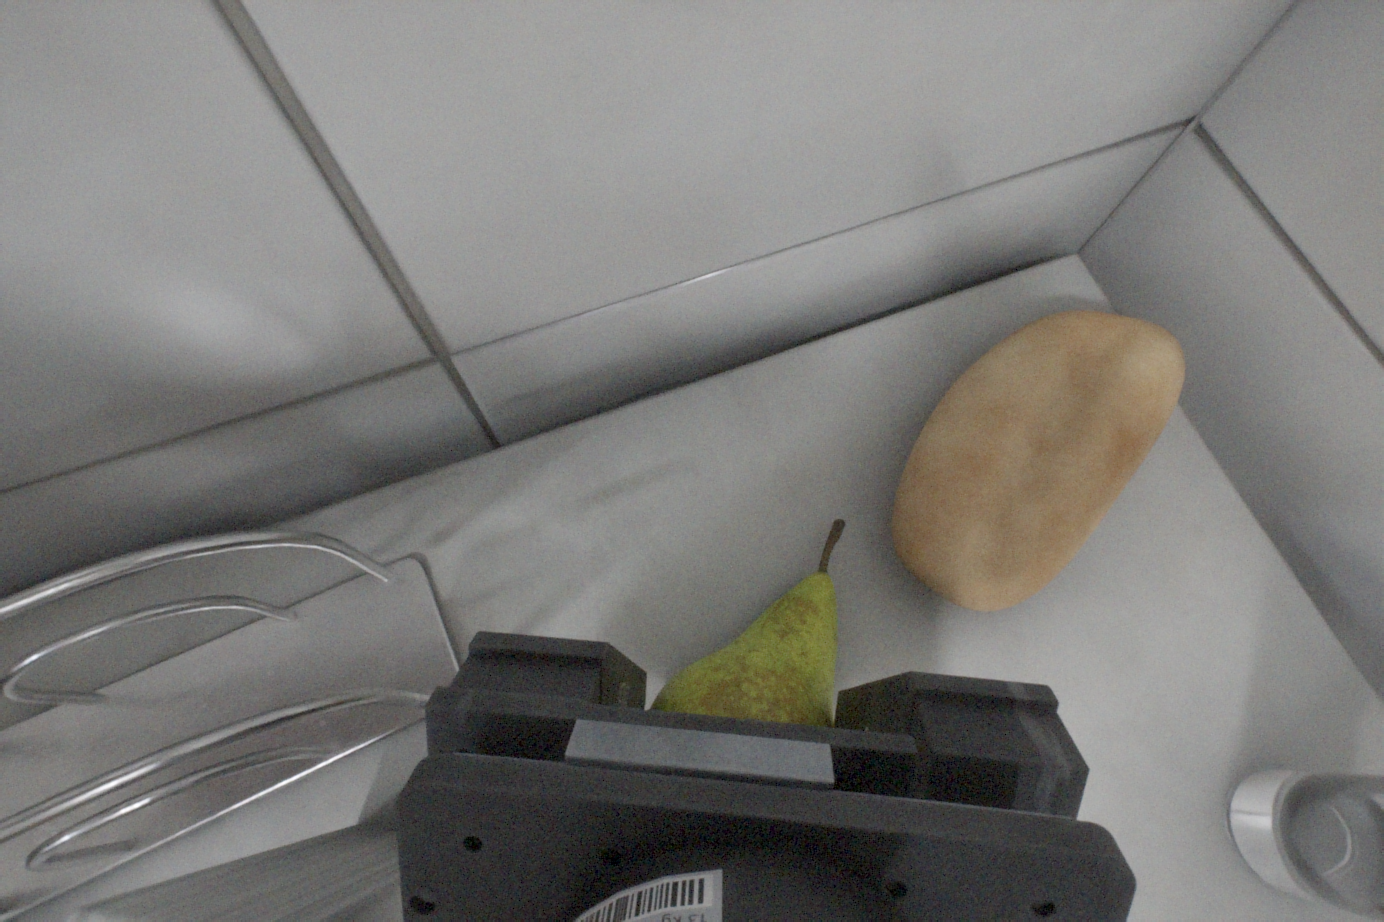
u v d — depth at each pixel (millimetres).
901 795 123
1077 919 107
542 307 236
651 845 109
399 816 110
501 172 180
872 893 108
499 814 109
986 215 295
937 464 253
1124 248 339
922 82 209
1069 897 106
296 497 291
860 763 121
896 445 299
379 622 264
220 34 131
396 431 274
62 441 211
